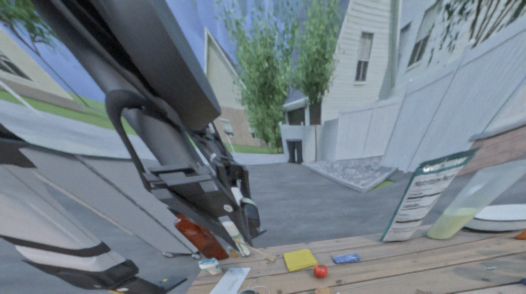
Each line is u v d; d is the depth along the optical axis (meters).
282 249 0.693
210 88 0.204
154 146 0.195
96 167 1.288
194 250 1.849
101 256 0.358
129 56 0.180
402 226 0.625
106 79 0.182
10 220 0.291
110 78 0.181
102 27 0.181
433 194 0.551
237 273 0.556
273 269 0.575
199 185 0.195
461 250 0.629
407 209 0.574
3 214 0.285
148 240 1.730
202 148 0.441
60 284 1.549
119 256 0.385
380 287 0.485
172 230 1.637
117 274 0.392
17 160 0.268
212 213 0.263
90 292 1.476
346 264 0.590
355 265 0.583
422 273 0.533
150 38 0.169
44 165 1.311
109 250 0.366
